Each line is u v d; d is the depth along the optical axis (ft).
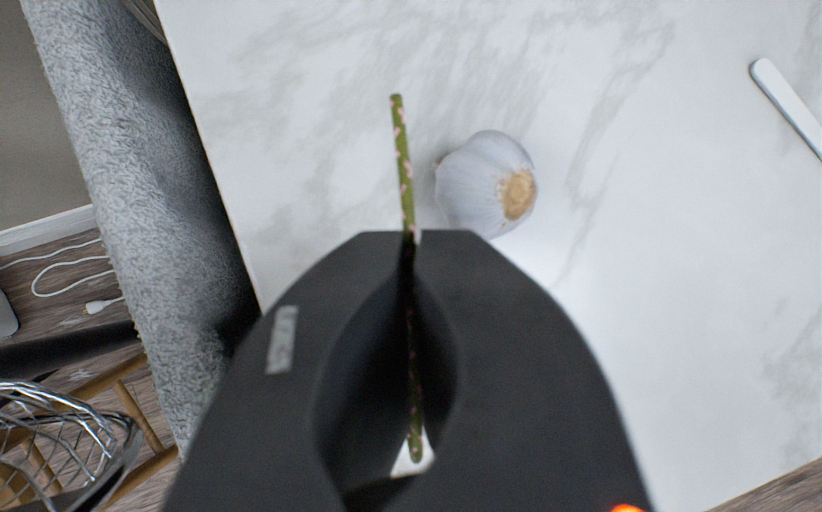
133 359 2.885
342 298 0.281
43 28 0.765
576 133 0.737
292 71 0.685
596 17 0.750
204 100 0.668
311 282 0.302
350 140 0.692
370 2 0.704
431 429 0.413
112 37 0.861
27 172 2.238
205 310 0.838
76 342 1.332
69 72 0.768
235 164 0.669
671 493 0.733
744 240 0.767
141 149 0.815
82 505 0.422
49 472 2.621
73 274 3.352
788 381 0.766
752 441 0.754
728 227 0.764
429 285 0.292
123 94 0.817
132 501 3.340
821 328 0.778
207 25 0.672
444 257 0.330
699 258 0.755
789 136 0.785
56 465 3.288
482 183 0.563
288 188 0.678
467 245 0.350
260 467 0.186
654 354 0.739
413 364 0.446
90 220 3.160
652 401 0.735
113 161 0.774
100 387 2.507
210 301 0.859
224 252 0.973
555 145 0.732
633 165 0.747
